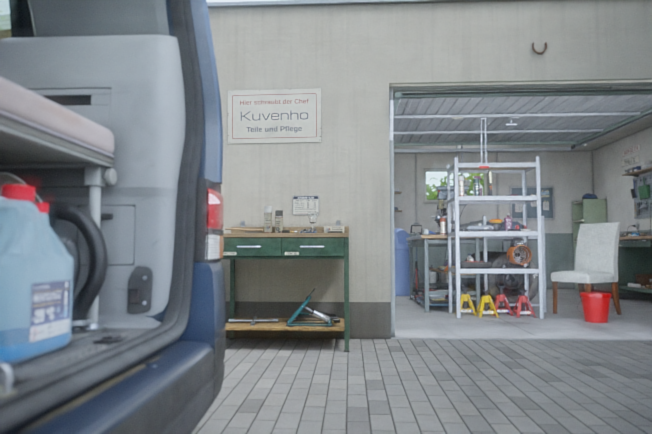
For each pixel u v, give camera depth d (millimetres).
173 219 1260
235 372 3026
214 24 4372
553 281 5759
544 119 5097
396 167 9534
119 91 1253
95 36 1325
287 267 4218
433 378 2878
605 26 4207
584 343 3940
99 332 1132
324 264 4204
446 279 9035
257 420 2186
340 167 4246
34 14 1375
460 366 3173
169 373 964
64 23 1370
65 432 642
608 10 4214
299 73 4310
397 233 8036
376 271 4180
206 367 1183
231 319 3878
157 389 877
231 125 4308
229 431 2045
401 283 7915
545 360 3347
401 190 9504
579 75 4194
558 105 4568
